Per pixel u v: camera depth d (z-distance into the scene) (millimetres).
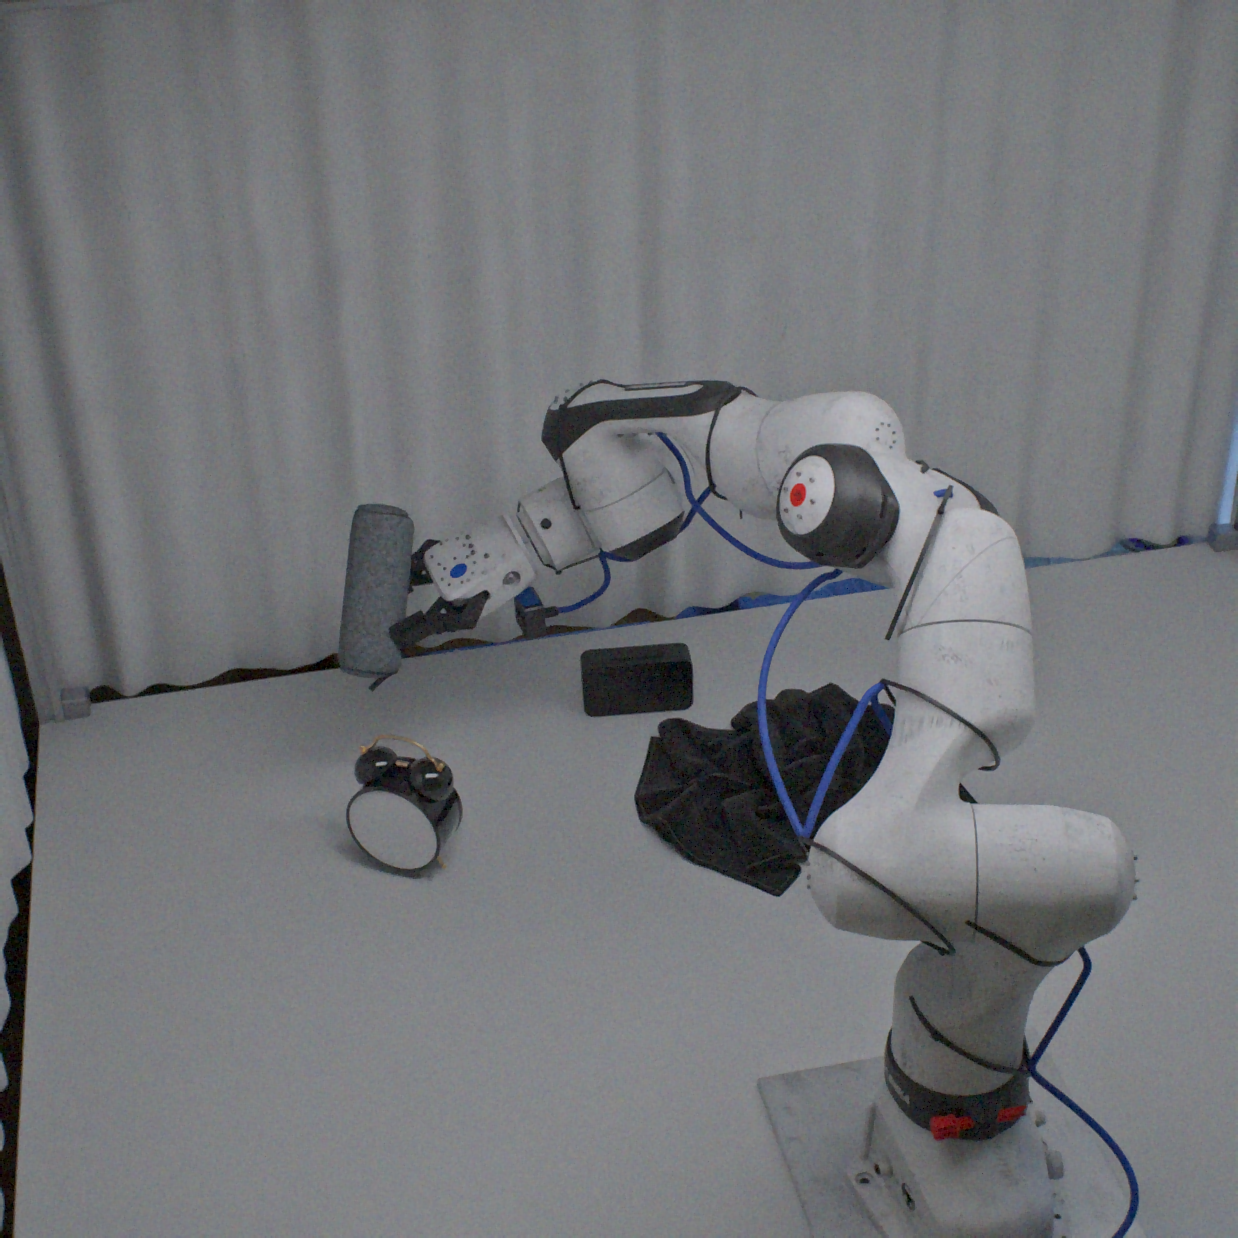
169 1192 1799
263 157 2151
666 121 2217
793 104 2250
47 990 2022
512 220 2244
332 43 2100
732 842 2178
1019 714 1603
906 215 2343
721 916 2084
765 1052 1921
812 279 2364
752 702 2373
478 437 2374
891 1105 1720
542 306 2316
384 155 2178
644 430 1961
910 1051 1669
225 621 2454
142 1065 1931
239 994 2009
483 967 2031
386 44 2113
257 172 2155
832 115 2259
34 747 3726
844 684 2426
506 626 2514
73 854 2200
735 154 2258
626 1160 1814
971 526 1643
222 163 2143
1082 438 2559
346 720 2394
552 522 2116
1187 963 2005
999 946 1583
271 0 2070
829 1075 1879
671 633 2530
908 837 1564
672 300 2331
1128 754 2293
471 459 2394
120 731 2389
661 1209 1766
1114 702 2378
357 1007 1988
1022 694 1610
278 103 2127
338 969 2035
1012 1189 1663
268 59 2100
